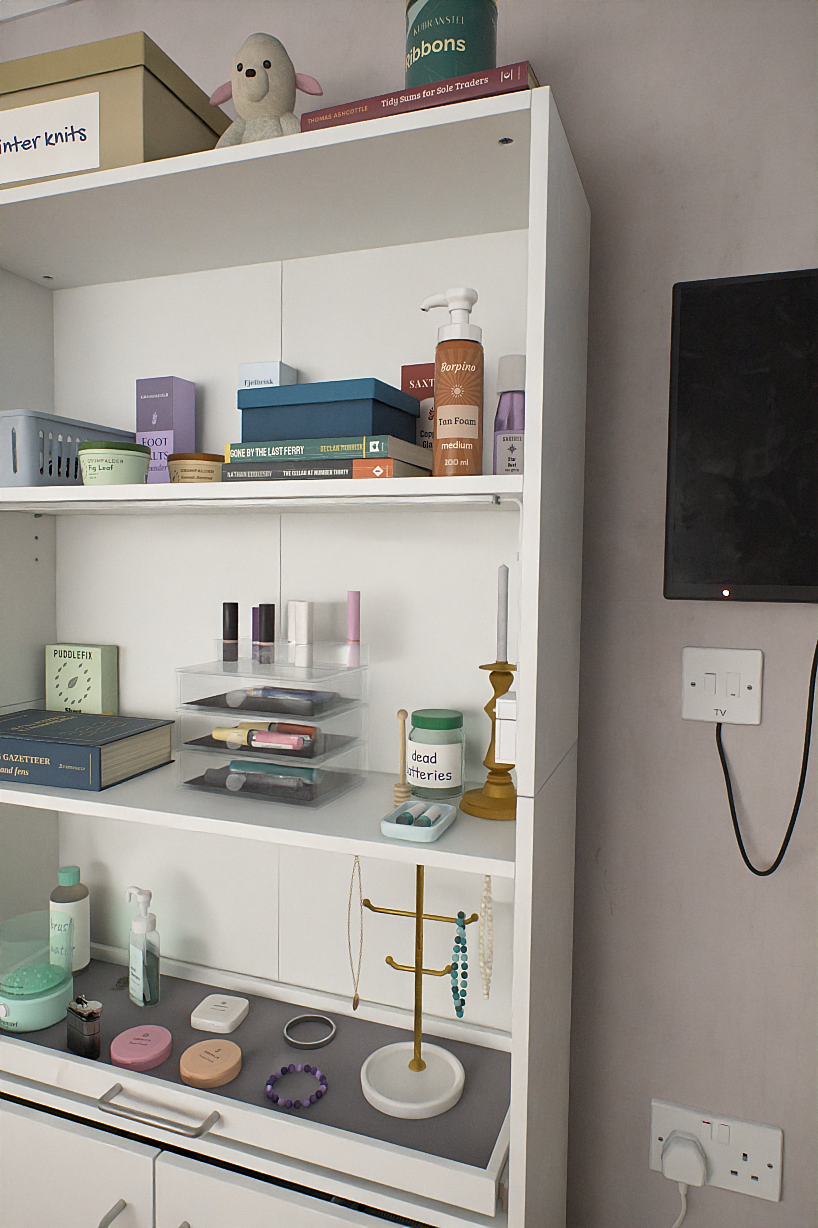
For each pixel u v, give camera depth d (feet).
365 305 3.377
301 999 3.573
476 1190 2.516
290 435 2.846
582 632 3.233
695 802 3.114
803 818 2.985
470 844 2.570
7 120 3.026
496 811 2.825
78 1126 3.013
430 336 3.285
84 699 3.822
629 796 3.198
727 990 3.104
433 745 3.024
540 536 2.355
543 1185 2.756
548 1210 2.873
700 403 2.778
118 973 3.827
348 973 3.546
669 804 3.147
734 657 3.014
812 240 2.889
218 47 3.678
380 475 2.704
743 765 3.048
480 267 3.202
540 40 3.185
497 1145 2.647
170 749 3.557
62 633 4.008
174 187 2.824
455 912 3.361
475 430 2.597
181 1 3.734
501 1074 3.109
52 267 3.618
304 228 3.157
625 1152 3.268
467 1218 2.537
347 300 3.403
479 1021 3.346
